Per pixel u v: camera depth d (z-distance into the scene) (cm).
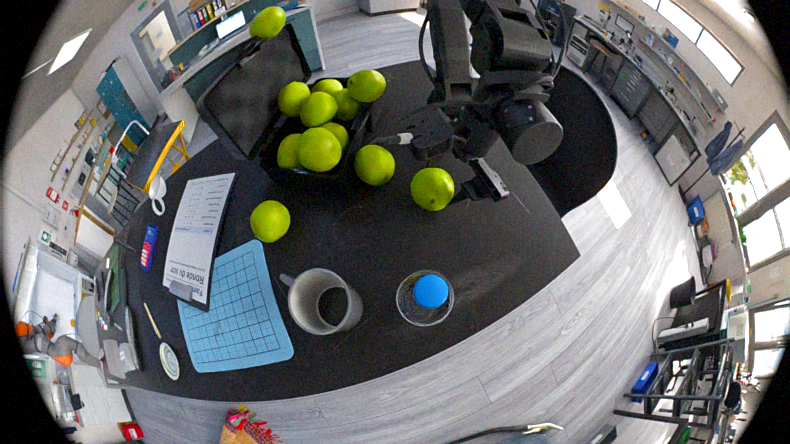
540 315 97.3
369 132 48.1
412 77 57.1
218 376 25.7
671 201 124.8
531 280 34.7
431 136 24.0
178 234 37.7
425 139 23.9
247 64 28.5
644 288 93.4
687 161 89.7
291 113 39.0
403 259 36.9
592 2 130.4
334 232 38.8
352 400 82.1
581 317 93.8
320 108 36.9
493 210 40.2
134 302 27.8
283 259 36.8
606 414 55.4
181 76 96.2
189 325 29.1
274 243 38.0
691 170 105.5
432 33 31.4
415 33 220.3
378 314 33.3
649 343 71.8
